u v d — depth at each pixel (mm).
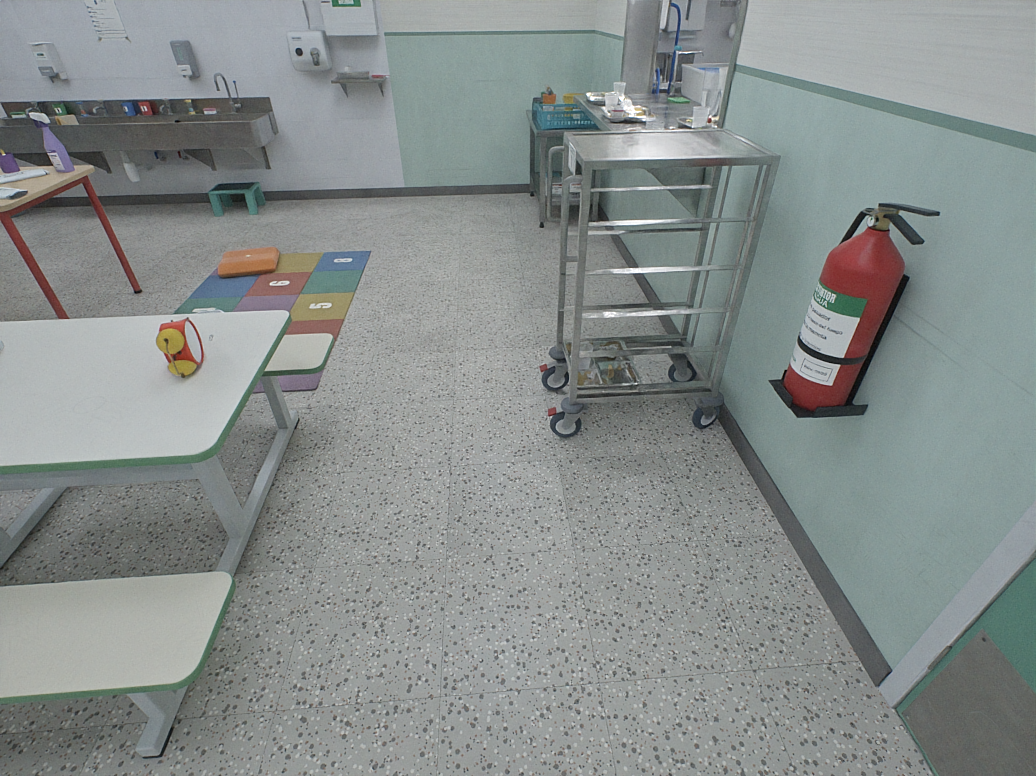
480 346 2625
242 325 1489
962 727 1084
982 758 1041
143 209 4402
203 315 1538
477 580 1567
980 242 992
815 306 1223
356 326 2795
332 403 2261
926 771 1173
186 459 1068
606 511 1775
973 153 997
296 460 1982
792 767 1181
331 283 3204
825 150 1422
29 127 3738
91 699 1306
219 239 3834
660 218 2767
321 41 3811
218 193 4162
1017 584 954
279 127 4255
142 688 962
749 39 1784
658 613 1479
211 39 3883
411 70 4095
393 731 1245
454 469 1938
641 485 1868
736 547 1655
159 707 1205
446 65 4094
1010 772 985
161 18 3788
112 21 3776
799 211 1552
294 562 1622
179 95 4072
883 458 1267
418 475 1915
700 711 1275
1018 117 910
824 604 1498
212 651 1401
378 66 4063
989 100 960
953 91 1032
